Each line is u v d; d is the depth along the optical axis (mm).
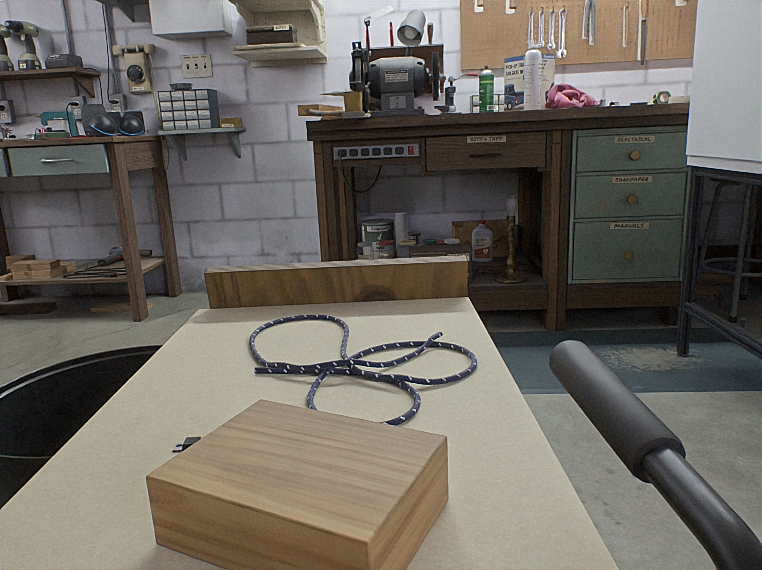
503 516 298
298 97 3088
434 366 489
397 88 2191
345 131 2297
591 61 2932
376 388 453
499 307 2473
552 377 2013
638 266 2395
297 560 247
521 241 3054
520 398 425
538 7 2887
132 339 2627
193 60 3070
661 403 1814
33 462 651
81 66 3057
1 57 2992
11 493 677
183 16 2883
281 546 249
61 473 356
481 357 504
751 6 1604
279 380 476
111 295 3401
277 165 3181
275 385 467
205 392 460
